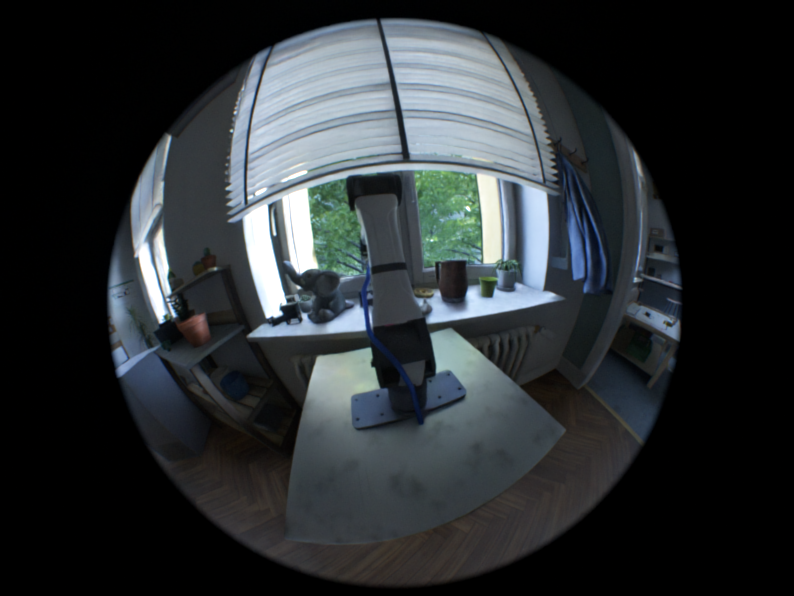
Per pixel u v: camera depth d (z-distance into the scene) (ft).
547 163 1.046
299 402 2.742
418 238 2.310
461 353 1.062
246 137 0.730
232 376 1.740
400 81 0.671
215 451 1.098
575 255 1.249
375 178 0.619
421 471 0.376
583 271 1.124
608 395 1.198
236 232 1.415
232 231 1.396
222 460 1.013
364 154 1.177
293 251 2.325
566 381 2.310
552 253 1.710
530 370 2.727
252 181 1.061
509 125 0.874
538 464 1.066
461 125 0.951
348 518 0.195
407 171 1.886
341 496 0.275
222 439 1.470
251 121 0.617
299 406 2.718
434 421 0.600
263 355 2.118
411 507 0.241
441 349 1.150
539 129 0.753
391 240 0.613
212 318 1.772
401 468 0.398
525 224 2.039
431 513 0.210
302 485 0.286
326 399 0.770
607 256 0.814
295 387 2.538
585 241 1.086
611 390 1.222
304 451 0.442
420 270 2.503
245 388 1.728
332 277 1.806
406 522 0.188
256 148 0.891
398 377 0.630
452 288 1.850
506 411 0.540
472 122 0.935
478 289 2.413
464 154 1.177
